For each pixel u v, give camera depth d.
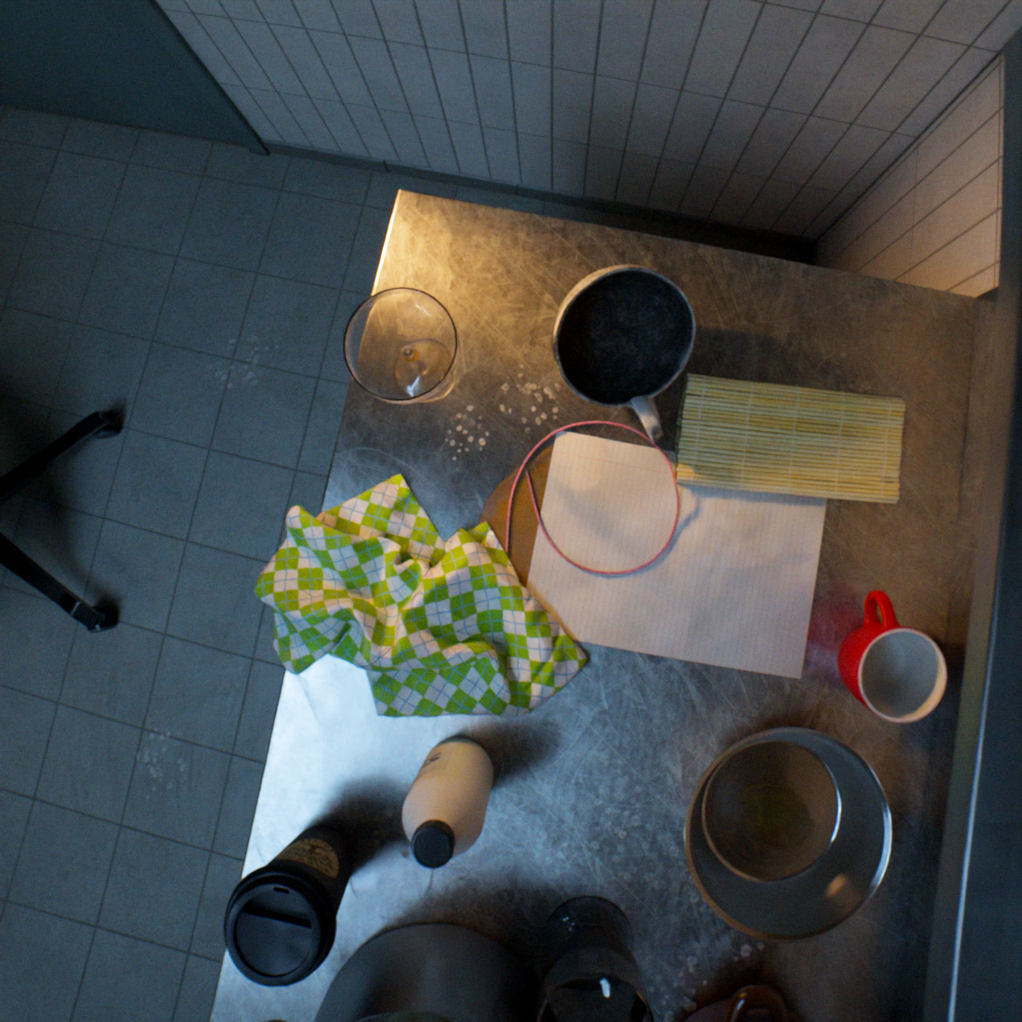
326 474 1.737
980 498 0.829
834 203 1.597
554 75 1.334
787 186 1.567
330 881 0.686
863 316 0.931
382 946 0.727
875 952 0.754
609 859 0.781
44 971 1.465
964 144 1.095
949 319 0.930
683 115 1.379
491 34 1.247
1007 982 0.287
